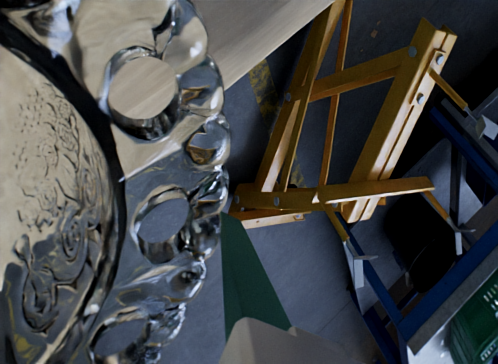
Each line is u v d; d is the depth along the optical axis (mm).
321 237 2303
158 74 257
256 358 78
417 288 2170
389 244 2401
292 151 1488
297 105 1599
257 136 1692
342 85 1409
